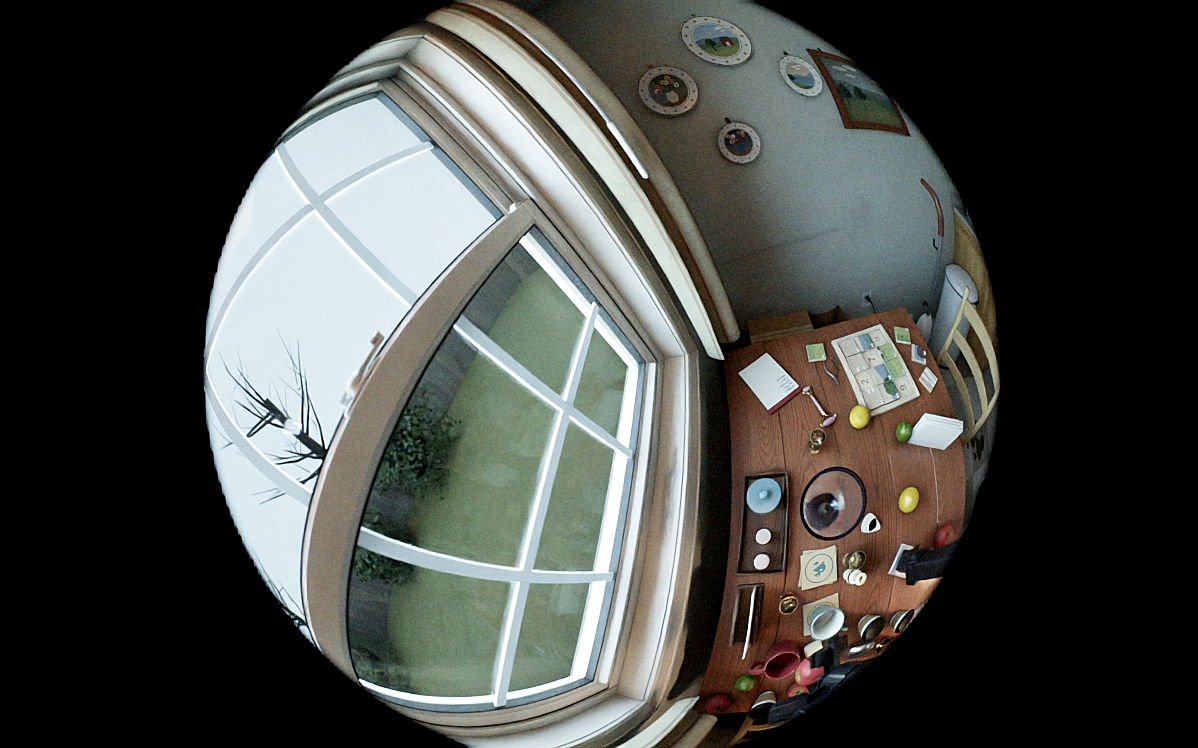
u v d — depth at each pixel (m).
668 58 0.398
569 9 0.220
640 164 0.349
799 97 0.352
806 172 0.596
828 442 0.509
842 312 0.962
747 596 0.400
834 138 0.416
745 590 0.414
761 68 0.318
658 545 0.459
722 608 0.418
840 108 0.279
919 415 0.329
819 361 0.641
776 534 0.463
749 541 0.494
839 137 0.399
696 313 0.587
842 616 0.184
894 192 0.413
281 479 0.088
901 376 0.412
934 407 0.291
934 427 0.231
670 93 0.515
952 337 0.289
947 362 0.336
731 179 0.741
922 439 0.280
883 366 0.466
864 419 0.425
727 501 0.962
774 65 0.280
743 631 0.339
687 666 0.393
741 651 0.304
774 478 0.553
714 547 0.698
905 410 0.372
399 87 0.164
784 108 0.423
